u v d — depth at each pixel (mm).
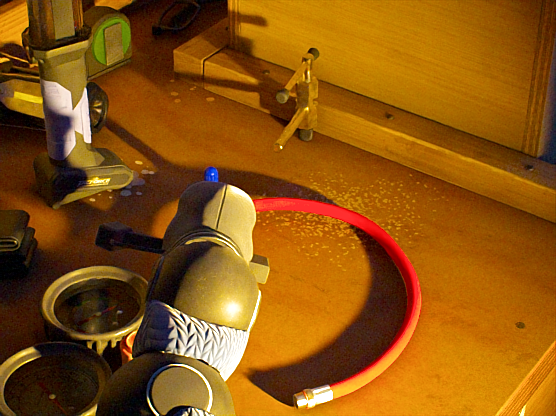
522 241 1237
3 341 1109
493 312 1148
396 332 1124
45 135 1386
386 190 1306
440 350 1105
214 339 807
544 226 1257
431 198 1295
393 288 1175
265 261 985
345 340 1115
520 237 1242
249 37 1454
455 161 1298
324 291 1170
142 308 1090
